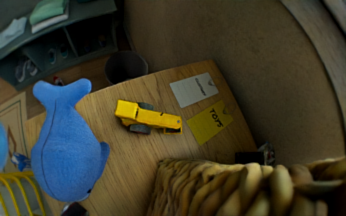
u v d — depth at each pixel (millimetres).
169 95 272
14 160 406
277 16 164
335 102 119
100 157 170
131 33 1017
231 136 286
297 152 207
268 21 185
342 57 84
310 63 146
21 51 666
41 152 86
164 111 259
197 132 264
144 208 193
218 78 326
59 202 148
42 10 416
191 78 299
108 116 225
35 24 439
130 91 251
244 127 305
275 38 189
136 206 191
